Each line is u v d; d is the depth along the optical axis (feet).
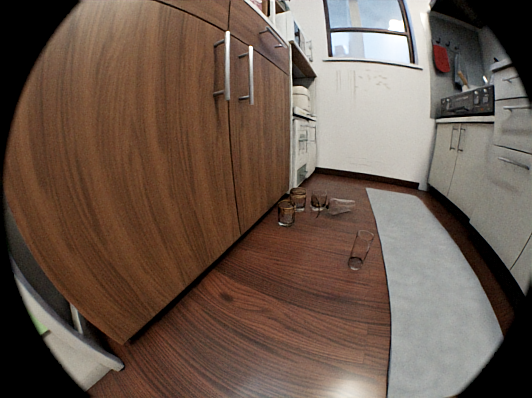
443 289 0.826
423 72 2.193
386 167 3.674
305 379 0.539
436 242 1.450
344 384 0.461
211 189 1.160
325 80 3.546
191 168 0.956
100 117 0.383
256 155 1.674
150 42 0.442
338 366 0.586
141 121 0.582
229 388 0.475
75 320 0.282
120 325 0.461
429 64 1.987
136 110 0.538
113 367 0.284
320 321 0.929
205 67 0.831
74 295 0.267
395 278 1.152
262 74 1.460
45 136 0.165
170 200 0.842
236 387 0.487
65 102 0.207
